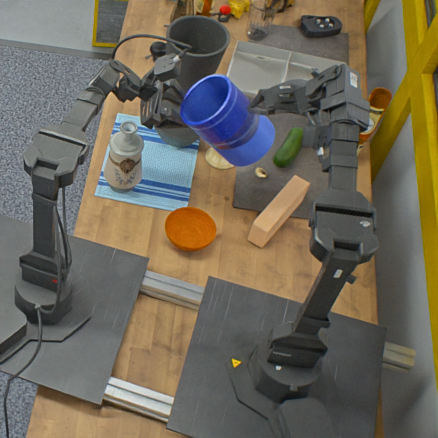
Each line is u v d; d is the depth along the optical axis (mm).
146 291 1769
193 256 1843
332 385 1582
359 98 1400
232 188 1965
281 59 2233
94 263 1779
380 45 2532
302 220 1901
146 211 1926
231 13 2356
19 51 3484
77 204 2956
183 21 1857
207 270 1818
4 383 2519
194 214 1872
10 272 1758
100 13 3339
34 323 1678
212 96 1716
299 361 1516
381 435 1576
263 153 1693
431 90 1962
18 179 3036
